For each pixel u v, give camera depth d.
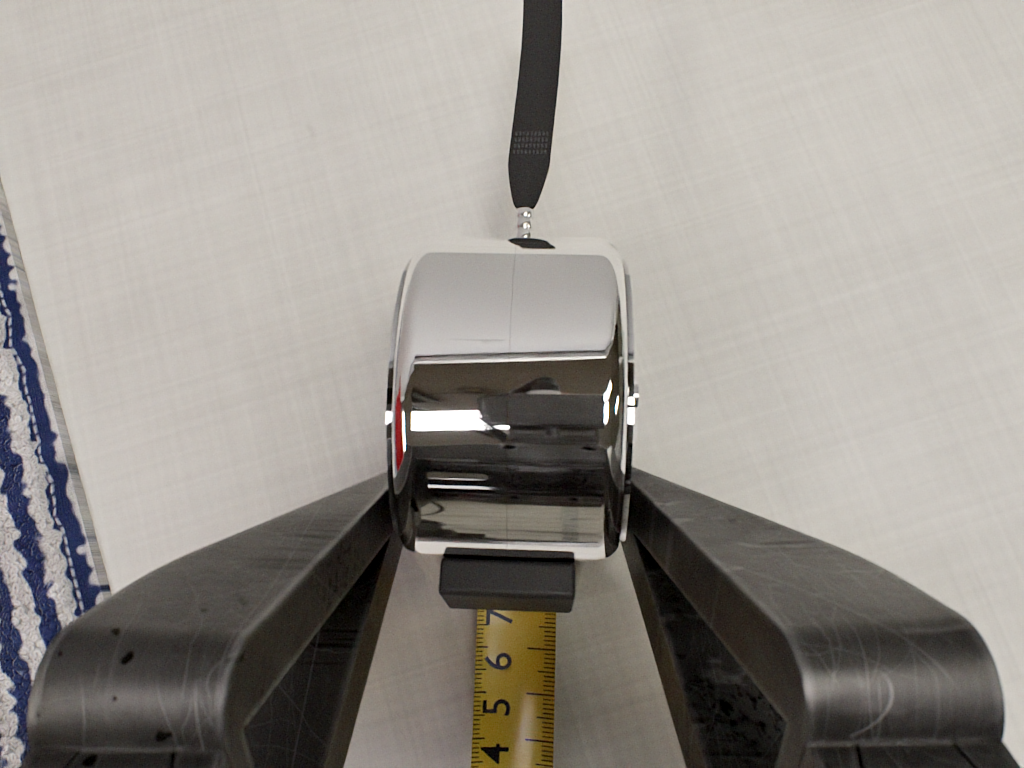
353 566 0.107
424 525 0.116
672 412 0.179
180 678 0.069
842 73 0.196
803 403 0.178
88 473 0.184
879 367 0.179
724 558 0.091
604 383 0.110
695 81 0.198
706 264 0.187
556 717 0.167
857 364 0.180
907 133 0.191
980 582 0.168
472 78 0.201
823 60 0.197
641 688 0.167
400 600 0.174
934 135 0.191
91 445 0.186
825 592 0.080
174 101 0.205
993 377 0.177
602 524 0.114
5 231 0.195
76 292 0.194
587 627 0.170
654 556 0.116
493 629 0.167
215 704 0.068
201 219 0.197
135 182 0.200
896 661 0.069
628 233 0.190
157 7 0.211
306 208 0.196
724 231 0.188
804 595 0.079
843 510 0.173
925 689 0.068
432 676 0.170
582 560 0.120
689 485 0.176
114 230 0.198
